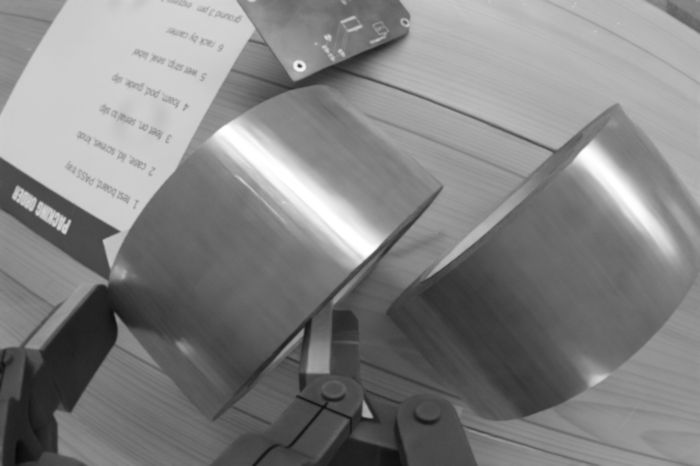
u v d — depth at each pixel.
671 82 0.219
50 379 0.094
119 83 0.227
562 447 0.195
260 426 0.201
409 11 0.228
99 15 0.235
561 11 0.226
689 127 0.215
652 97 0.218
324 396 0.083
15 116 0.228
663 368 0.198
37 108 0.228
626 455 0.193
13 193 0.221
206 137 0.221
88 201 0.218
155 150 0.221
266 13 0.192
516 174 0.214
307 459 0.066
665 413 0.195
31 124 0.226
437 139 0.217
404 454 0.072
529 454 0.195
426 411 0.079
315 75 0.224
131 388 0.205
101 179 0.220
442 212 0.213
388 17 0.219
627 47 0.223
